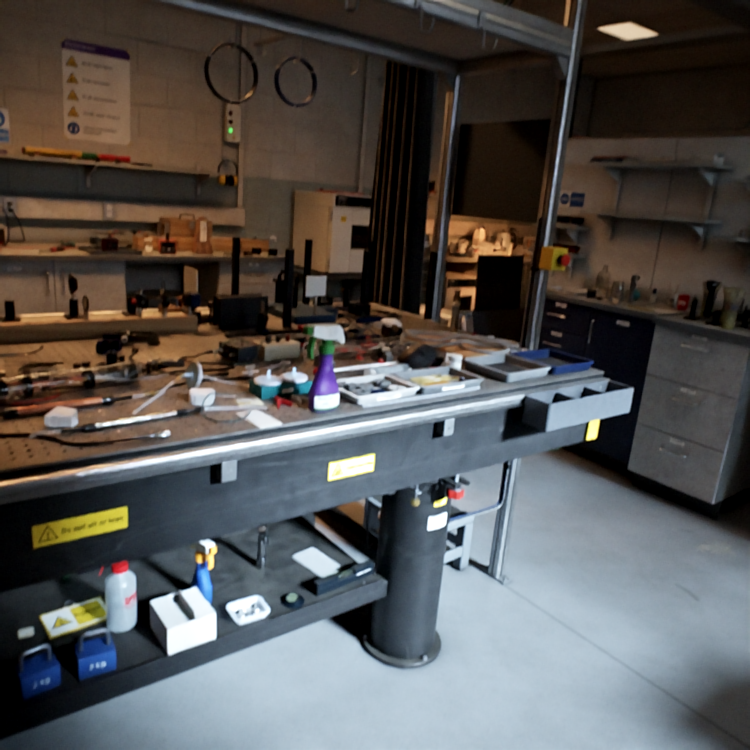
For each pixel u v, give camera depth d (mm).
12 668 1366
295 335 1955
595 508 3077
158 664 1485
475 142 2341
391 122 2906
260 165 4987
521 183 2194
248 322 2094
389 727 1699
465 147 2382
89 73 4126
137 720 1654
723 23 4727
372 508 2483
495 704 1808
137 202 4514
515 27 1780
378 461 1445
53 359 1579
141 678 1467
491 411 1586
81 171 4249
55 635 1542
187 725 1652
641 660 2035
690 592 2433
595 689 1894
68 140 4156
